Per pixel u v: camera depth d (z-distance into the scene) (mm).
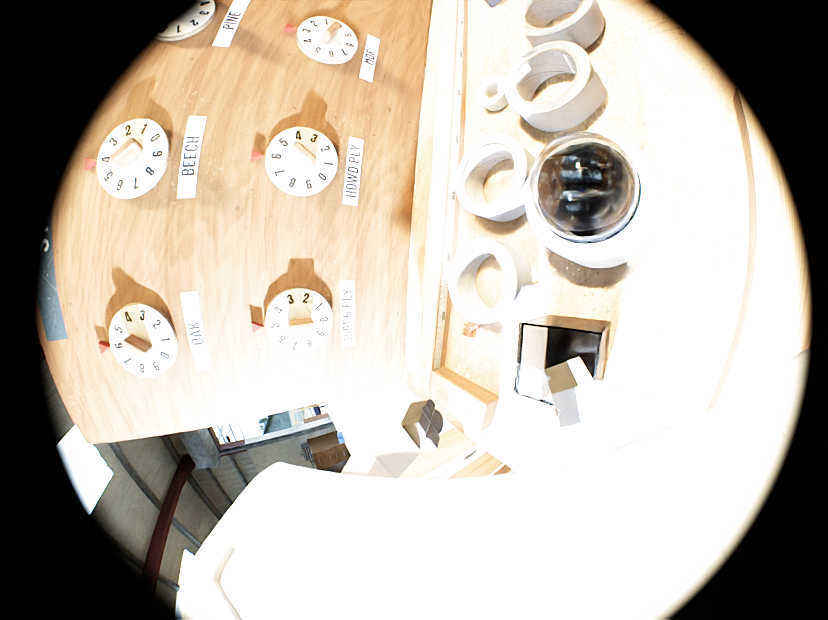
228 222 245
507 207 233
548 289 247
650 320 158
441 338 387
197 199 205
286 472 69
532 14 126
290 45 185
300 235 321
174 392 230
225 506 3469
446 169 305
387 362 499
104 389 141
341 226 359
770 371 54
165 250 192
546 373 72
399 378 533
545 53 138
